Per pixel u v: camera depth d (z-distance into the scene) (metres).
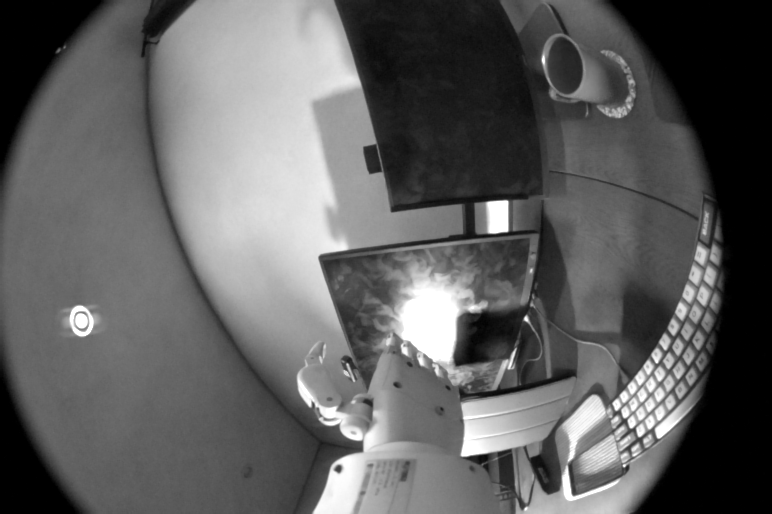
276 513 1.002
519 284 0.275
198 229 0.873
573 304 0.245
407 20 0.158
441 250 0.285
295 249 0.790
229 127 0.597
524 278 0.268
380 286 0.336
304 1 0.297
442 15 0.138
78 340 0.295
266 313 1.019
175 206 0.844
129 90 0.382
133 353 0.587
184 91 0.520
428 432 0.086
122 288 0.589
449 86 0.208
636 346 0.078
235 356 1.289
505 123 0.210
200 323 1.060
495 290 0.291
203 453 0.756
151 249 0.775
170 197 0.825
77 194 0.298
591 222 0.180
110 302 0.512
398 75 0.217
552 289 0.322
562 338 0.273
